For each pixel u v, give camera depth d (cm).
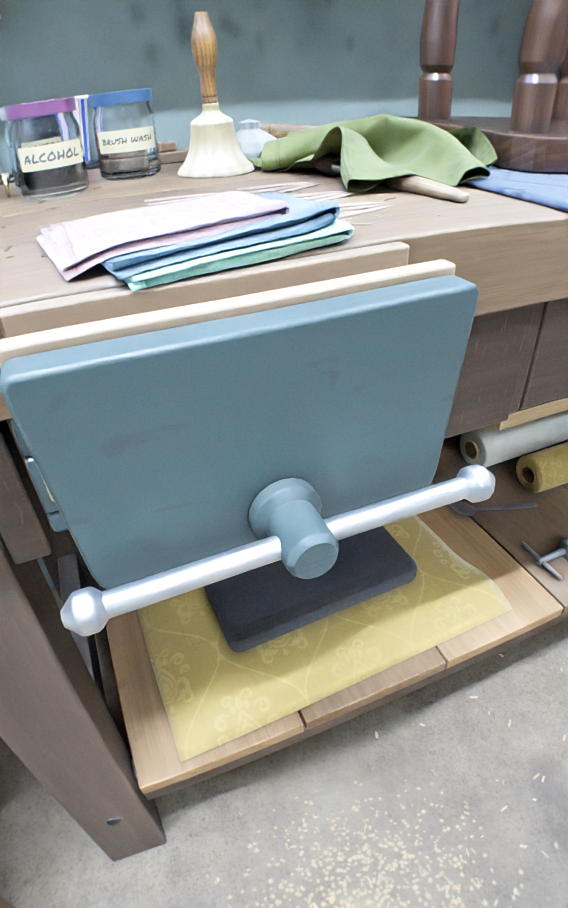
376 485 31.9
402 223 34.9
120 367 21.7
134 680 78.0
